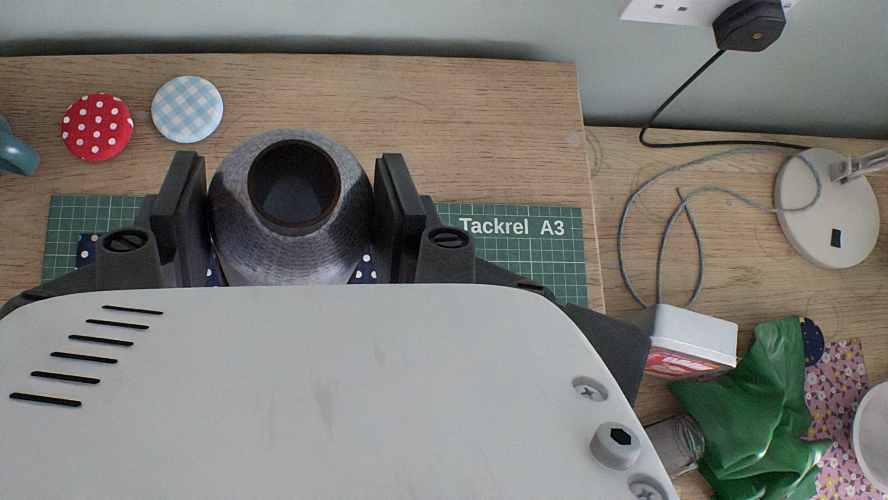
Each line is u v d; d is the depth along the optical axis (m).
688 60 0.612
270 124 0.513
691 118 0.755
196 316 0.090
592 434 0.077
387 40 0.558
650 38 0.570
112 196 0.478
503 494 0.066
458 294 0.104
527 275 0.515
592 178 0.703
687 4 0.475
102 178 0.483
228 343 0.084
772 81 0.659
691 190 0.720
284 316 0.092
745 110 0.734
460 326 0.094
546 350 0.092
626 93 0.683
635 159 0.717
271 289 0.100
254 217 0.150
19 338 0.082
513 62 0.560
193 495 0.060
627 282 0.678
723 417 0.600
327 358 0.083
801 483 0.612
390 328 0.091
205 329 0.087
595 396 0.086
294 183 0.174
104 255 0.116
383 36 0.551
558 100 0.559
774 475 0.605
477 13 0.523
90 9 0.475
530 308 0.103
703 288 0.695
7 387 0.073
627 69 0.628
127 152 0.490
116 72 0.503
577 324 0.126
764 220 0.727
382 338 0.089
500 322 0.097
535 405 0.080
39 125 0.484
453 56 0.592
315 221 0.145
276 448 0.067
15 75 0.490
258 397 0.074
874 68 0.630
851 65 0.624
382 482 0.065
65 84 0.494
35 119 0.484
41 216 0.469
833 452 0.676
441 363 0.085
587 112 0.729
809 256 0.714
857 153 0.774
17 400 0.071
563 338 0.096
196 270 0.145
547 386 0.084
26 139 0.480
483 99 0.547
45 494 0.059
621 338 0.123
